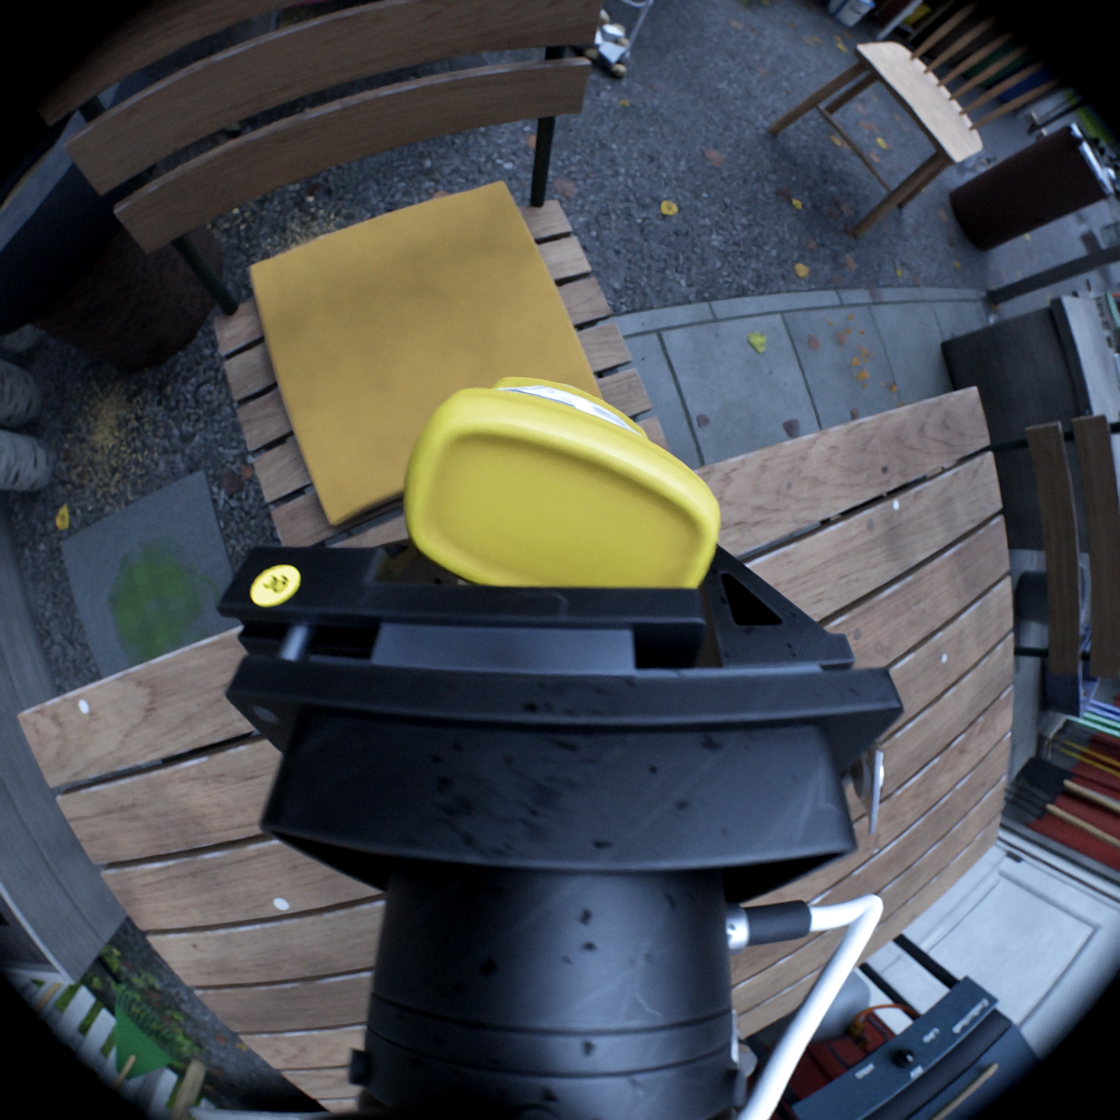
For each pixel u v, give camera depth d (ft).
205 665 0.801
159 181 0.835
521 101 1.175
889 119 4.099
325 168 1.132
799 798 0.170
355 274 1.559
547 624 0.235
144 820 0.764
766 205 3.651
